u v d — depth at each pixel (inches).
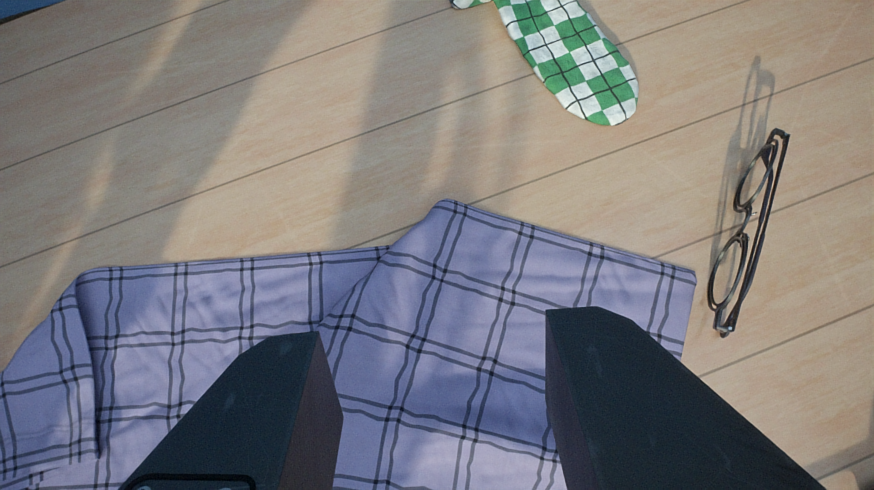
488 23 16.13
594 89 14.98
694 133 14.76
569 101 14.93
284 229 14.69
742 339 13.18
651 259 13.82
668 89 15.18
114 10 17.15
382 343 13.25
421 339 13.46
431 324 13.56
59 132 16.00
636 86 15.01
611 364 3.51
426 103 15.50
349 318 13.19
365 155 15.16
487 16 16.20
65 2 17.39
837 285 13.39
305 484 3.45
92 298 14.35
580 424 3.12
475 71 15.70
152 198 15.19
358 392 12.98
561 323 3.91
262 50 16.35
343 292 14.02
